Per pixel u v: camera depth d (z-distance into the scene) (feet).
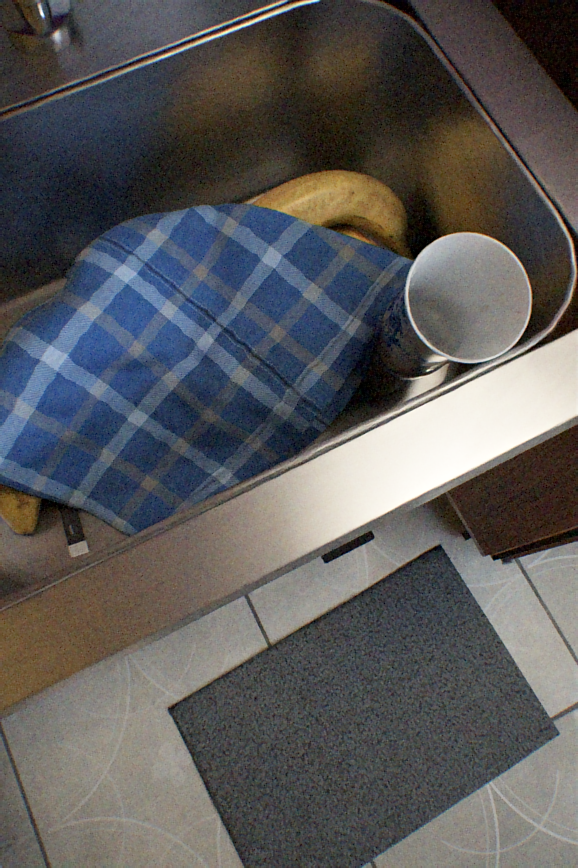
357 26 1.303
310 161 1.616
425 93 1.295
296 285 1.322
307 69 1.385
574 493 2.274
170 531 0.957
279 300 1.318
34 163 1.280
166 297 1.321
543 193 1.129
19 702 0.893
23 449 1.227
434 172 1.373
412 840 3.320
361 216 1.435
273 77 1.368
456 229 1.385
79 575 0.938
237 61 1.297
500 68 1.203
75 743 3.454
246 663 3.551
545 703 3.508
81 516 1.412
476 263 1.105
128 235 1.323
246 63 1.310
